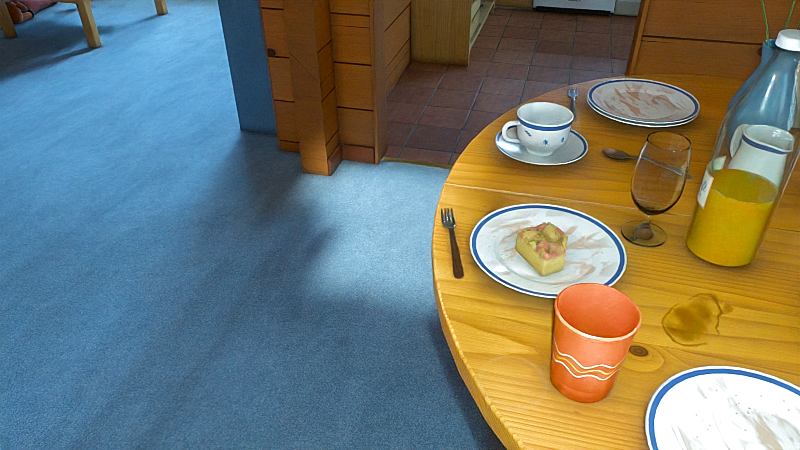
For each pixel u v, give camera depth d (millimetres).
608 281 707
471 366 627
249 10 2320
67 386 1524
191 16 3986
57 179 2336
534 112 988
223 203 2187
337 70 2225
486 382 610
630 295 711
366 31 2111
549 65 3221
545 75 3111
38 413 1459
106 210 2159
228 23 2375
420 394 1491
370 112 2286
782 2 1730
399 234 2023
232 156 2465
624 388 602
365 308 1739
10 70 3253
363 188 2257
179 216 2124
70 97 2958
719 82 1209
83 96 2965
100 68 3261
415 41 3222
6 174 2371
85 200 2214
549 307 696
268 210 2147
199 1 4264
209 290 1809
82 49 3503
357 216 2111
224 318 1713
